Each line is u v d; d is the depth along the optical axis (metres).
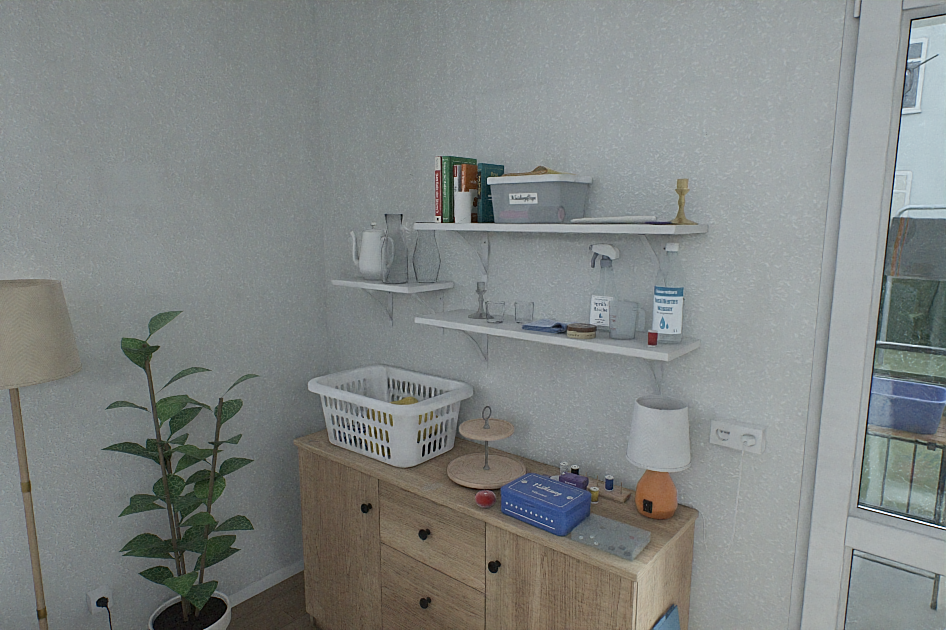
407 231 2.406
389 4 2.315
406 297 2.456
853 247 1.436
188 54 2.211
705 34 1.606
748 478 1.678
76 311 2.018
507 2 1.981
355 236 2.386
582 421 1.998
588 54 1.824
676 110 1.679
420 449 2.065
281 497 2.721
